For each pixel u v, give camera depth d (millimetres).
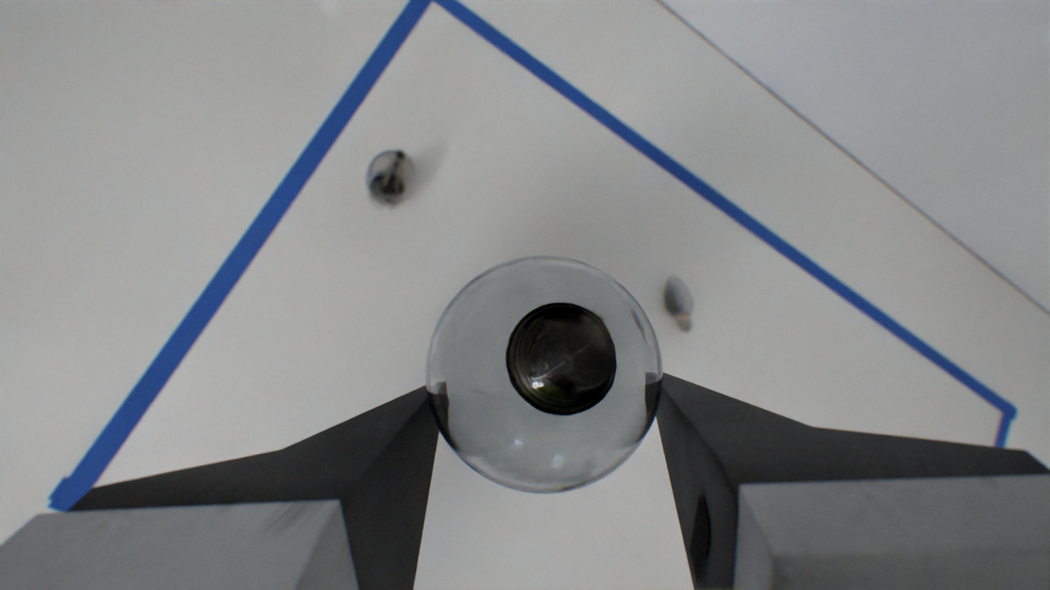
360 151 468
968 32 477
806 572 60
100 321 397
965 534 60
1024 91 498
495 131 509
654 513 512
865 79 555
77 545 68
